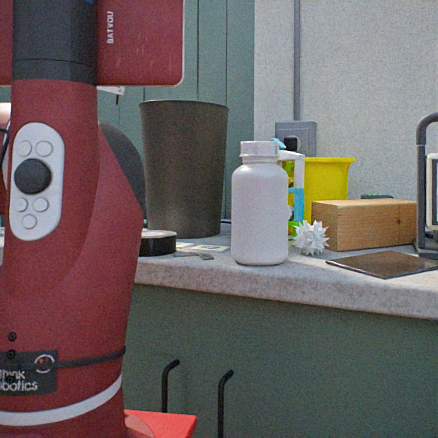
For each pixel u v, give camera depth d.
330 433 0.695
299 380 0.715
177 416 0.570
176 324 0.801
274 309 0.732
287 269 0.717
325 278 0.670
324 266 0.739
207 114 0.995
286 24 1.316
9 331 0.412
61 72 0.441
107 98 1.575
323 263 0.762
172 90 1.470
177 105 0.960
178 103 0.960
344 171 1.047
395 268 0.707
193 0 1.444
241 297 0.754
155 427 0.546
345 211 0.864
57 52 0.440
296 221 0.901
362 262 0.745
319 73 1.277
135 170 0.522
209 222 1.031
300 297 0.682
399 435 0.657
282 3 1.321
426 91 1.169
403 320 0.656
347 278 0.663
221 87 1.407
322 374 0.701
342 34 1.253
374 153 1.217
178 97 1.461
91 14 0.469
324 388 0.699
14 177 0.423
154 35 0.490
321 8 1.277
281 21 1.322
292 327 0.720
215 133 1.022
